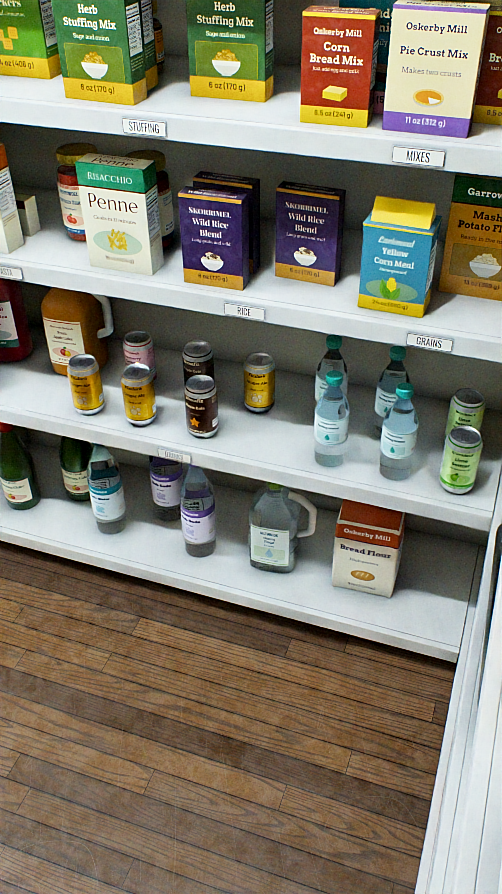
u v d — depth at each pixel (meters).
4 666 1.822
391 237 1.242
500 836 0.660
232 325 1.819
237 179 1.360
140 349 1.717
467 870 0.640
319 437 1.536
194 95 1.287
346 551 1.775
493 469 1.568
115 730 1.694
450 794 1.062
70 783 1.604
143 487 2.138
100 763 1.637
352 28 1.083
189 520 1.857
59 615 1.934
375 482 1.542
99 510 1.946
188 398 1.590
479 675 1.203
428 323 1.298
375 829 1.527
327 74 1.129
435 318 1.310
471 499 1.502
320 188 1.325
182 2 1.433
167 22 1.463
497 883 0.632
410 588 1.857
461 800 1.055
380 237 1.250
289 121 1.185
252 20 1.191
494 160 1.092
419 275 1.263
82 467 2.025
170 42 1.483
